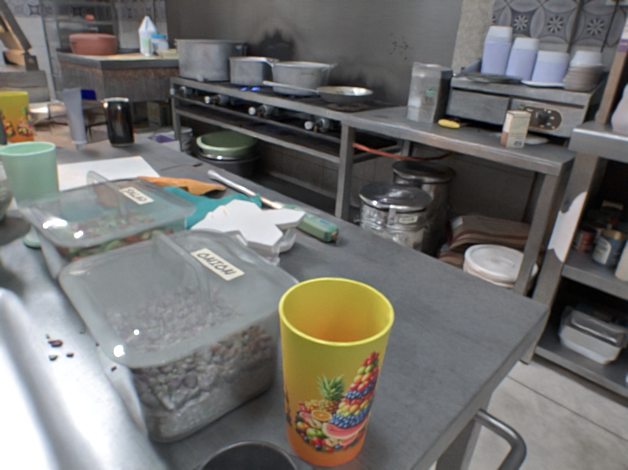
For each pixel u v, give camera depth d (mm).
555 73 1739
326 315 350
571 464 1323
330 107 2159
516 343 475
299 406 307
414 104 1924
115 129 1098
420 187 2102
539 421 1474
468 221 2070
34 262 577
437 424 370
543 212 1488
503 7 1939
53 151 585
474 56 2101
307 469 304
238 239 579
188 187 771
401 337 475
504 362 449
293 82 2525
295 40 2934
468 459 647
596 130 1328
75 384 388
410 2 2284
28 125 1104
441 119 1935
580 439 1411
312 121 2326
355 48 2613
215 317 424
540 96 1609
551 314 1897
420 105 1900
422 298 549
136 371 354
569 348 1680
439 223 2208
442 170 2209
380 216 1857
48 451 250
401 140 2483
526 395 1583
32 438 257
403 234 1872
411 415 377
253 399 385
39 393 292
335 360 274
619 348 1543
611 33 1716
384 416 375
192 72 3036
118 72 2999
